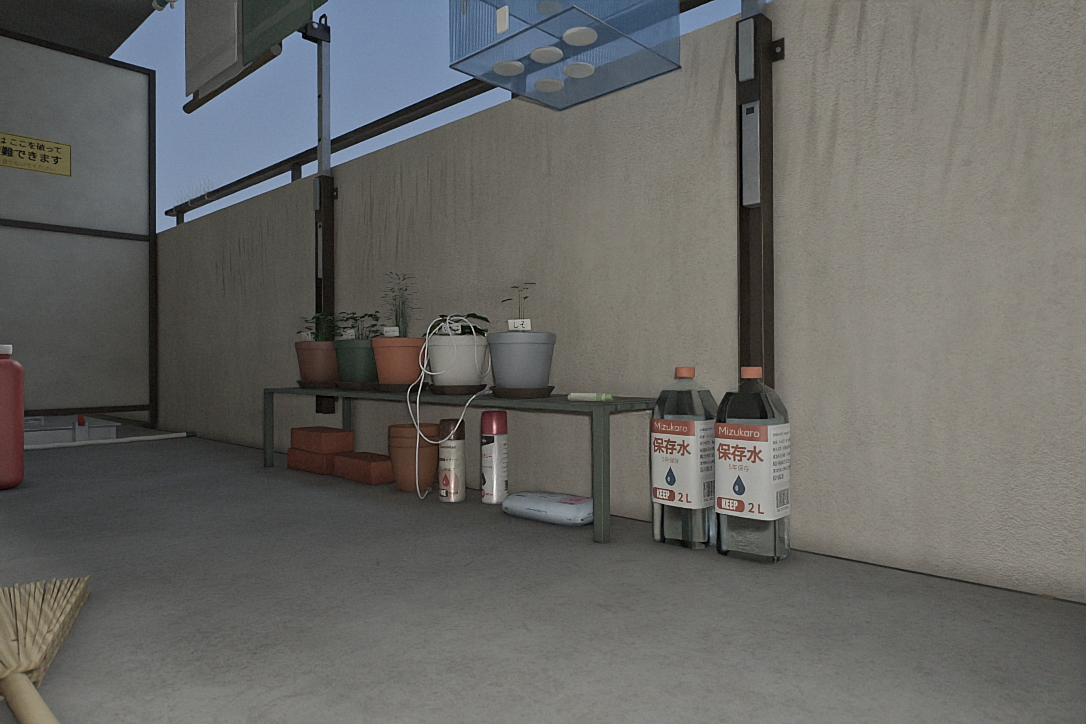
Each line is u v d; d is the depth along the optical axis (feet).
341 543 4.017
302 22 4.932
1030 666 2.370
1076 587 3.279
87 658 2.473
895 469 3.826
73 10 13.152
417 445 5.140
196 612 2.922
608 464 4.023
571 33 3.794
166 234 11.647
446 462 5.183
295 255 8.553
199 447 8.567
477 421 6.221
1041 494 3.373
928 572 3.713
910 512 3.774
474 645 2.569
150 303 11.864
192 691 2.221
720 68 4.563
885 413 3.862
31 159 10.711
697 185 4.680
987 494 3.527
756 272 4.375
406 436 5.506
